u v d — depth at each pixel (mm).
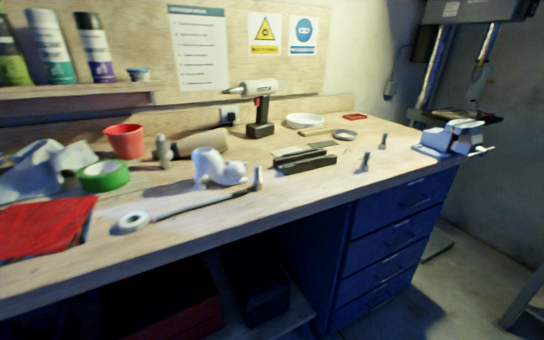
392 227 947
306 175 743
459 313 1307
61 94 715
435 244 1689
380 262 1031
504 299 1386
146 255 463
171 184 680
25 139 832
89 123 897
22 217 530
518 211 1565
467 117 1275
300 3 1098
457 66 1697
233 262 1124
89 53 743
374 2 1275
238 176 668
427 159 868
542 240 1492
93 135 919
